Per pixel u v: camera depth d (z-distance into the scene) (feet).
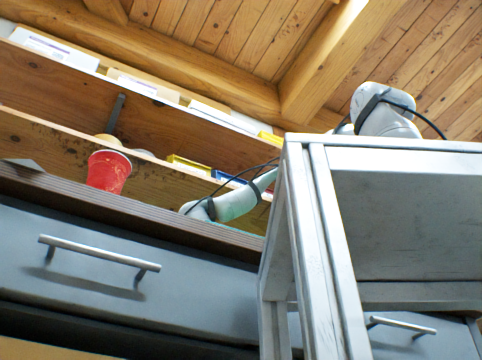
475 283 2.135
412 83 8.654
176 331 1.958
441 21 7.610
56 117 4.972
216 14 7.454
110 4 6.879
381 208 1.669
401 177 1.354
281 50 8.035
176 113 4.992
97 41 6.706
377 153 1.393
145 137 5.258
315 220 1.184
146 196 4.531
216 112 5.433
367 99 2.374
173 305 1.928
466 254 1.955
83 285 1.773
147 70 7.154
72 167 4.171
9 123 3.722
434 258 1.970
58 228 1.887
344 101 8.976
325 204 1.200
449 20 7.594
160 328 1.929
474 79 8.586
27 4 6.254
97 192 2.009
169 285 1.988
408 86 8.710
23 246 1.746
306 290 1.011
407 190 1.404
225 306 2.067
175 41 7.746
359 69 8.384
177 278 2.035
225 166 5.683
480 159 1.418
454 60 8.243
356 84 8.654
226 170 5.741
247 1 7.289
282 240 1.601
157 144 5.352
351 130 2.860
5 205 1.858
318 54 7.255
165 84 7.167
